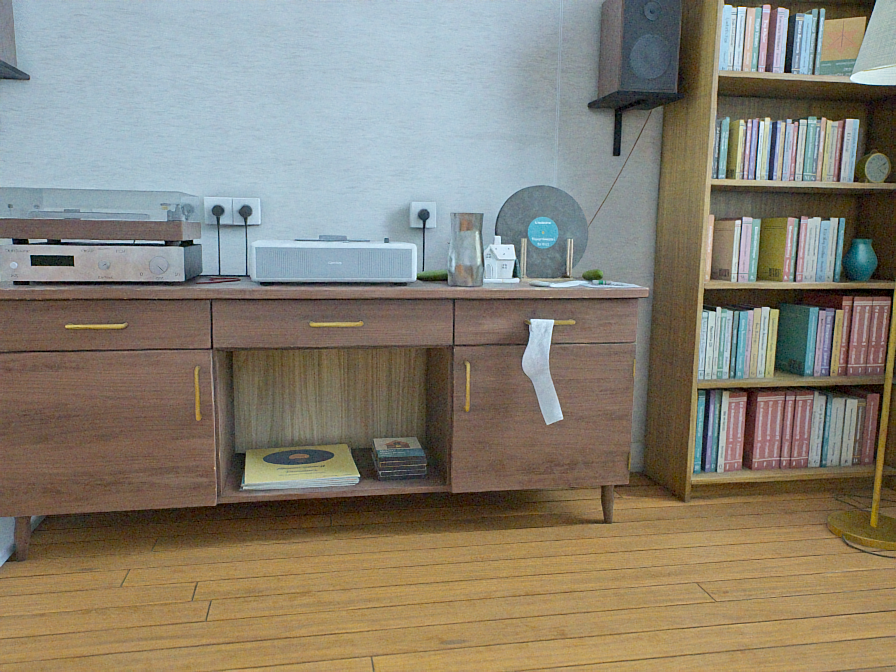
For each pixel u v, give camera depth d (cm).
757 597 180.2
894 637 163.8
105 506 190.3
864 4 257.5
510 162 246.6
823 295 257.9
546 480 211.8
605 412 212.0
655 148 255.1
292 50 229.0
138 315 184.8
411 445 222.4
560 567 194.1
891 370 212.2
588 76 247.1
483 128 243.3
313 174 235.6
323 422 239.2
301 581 184.4
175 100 225.1
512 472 209.5
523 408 207.2
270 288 188.1
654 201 257.9
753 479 244.9
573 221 234.7
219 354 197.0
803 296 272.0
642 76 225.7
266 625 164.1
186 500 193.9
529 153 247.3
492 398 205.1
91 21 217.9
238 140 230.0
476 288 197.9
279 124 231.5
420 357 241.9
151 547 202.7
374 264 198.1
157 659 151.0
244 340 190.5
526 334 204.2
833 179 241.3
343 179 237.6
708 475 245.3
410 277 200.4
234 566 192.0
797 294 271.4
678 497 245.5
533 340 200.5
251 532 213.3
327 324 190.0
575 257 234.9
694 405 236.9
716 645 159.0
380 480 211.5
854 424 255.6
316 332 193.5
